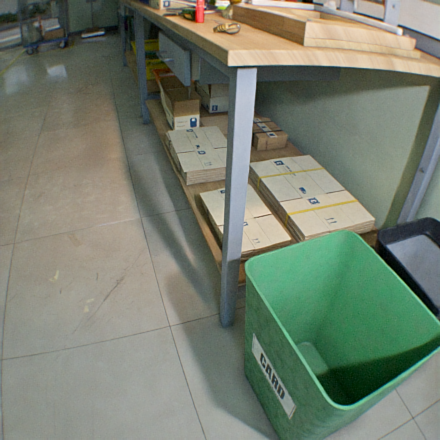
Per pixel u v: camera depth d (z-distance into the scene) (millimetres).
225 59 541
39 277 1227
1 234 1401
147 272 1282
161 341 1059
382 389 493
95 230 1451
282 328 589
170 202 1623
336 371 957
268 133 1679
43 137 2169
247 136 677
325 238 784
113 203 1603
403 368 693
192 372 982
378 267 736
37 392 876
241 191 764
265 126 1745
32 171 1821
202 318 1135
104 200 1620
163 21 961
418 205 1066
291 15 649
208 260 1344
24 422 792
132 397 905
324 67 1017
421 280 1007
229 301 1021
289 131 1868
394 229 884
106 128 2262
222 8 1166
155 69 2490
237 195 768
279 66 969
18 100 2849
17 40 6733
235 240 859
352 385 890
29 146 2069
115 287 1217
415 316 648
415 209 1074
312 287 889
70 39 5622
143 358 1008
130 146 2054
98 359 991
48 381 910
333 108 1442
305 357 1027
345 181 1482
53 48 4985
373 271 754
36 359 962
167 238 1431
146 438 814
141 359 1004
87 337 1048
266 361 732
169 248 1386
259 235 1091
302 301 910
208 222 1243
